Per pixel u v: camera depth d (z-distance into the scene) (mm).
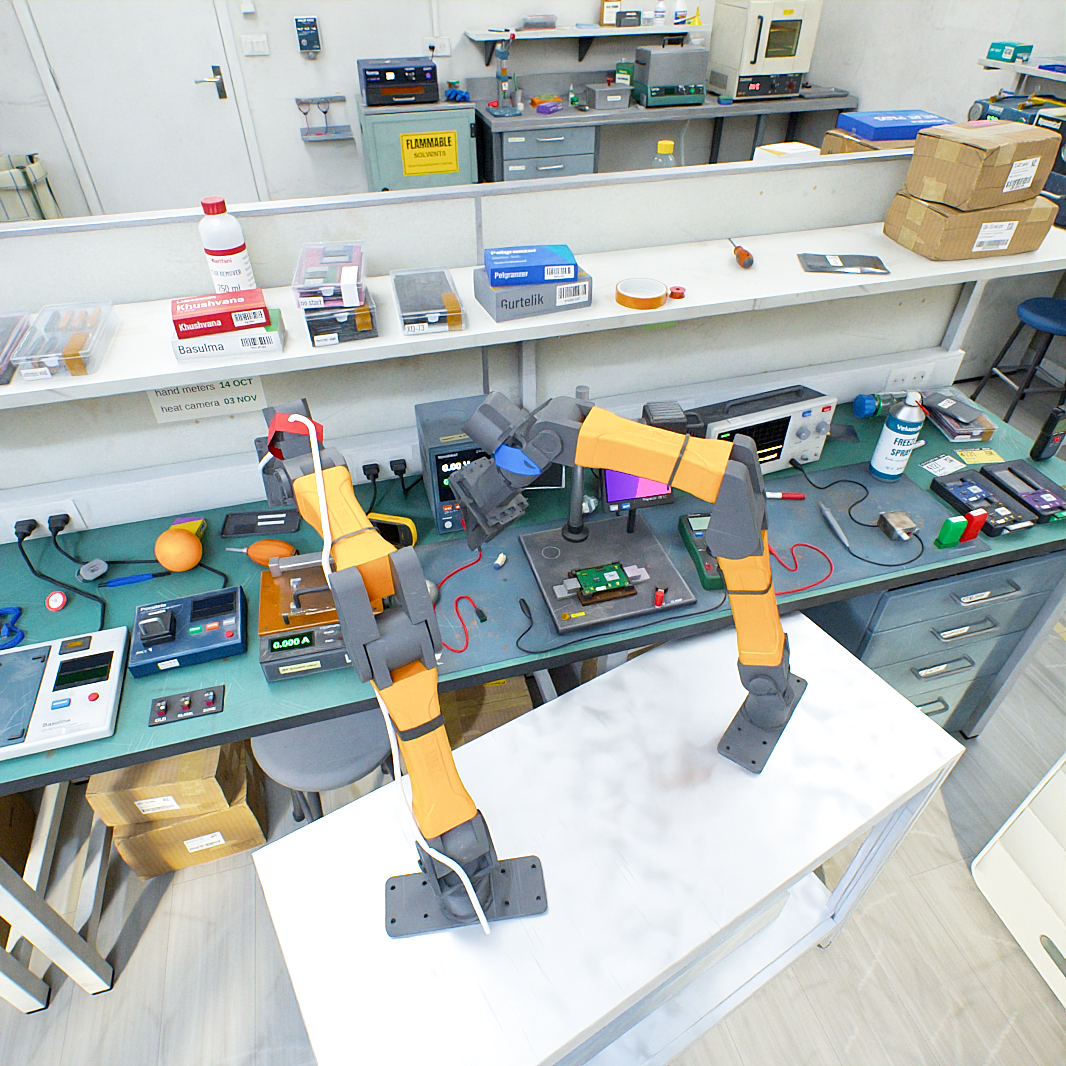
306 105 3972
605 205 1339
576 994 826
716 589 1265
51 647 1141
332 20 3771
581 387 1164
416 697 764
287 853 952
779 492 1482
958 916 1578
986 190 1270
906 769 1043
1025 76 3233
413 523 1330
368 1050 786
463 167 3960
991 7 3328
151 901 1607
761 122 4145
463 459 1283
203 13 3611
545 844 960
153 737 1046
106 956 1522
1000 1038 1406
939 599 1435
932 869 1656
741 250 1325
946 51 3595
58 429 1314
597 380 1575
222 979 1488
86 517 1380
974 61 3459
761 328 1611
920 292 1673
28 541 1375
